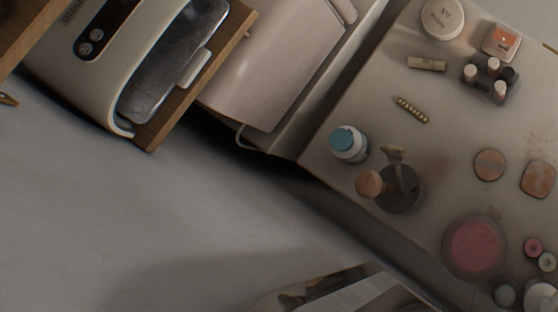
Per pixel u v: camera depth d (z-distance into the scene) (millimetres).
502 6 2014
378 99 1194
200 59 775
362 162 1164
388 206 1143
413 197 1146
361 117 1186
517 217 1134
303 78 1087
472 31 1226
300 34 979
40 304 318
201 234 598
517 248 1120
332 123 1184
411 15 1237
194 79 780
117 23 703
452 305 1174
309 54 1053
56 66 700
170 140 931
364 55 1296
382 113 1187
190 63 774
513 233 1127
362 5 1180
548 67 1205
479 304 1444
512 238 1125
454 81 1201
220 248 595
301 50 1015
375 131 1178
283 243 777
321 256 846
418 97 1194
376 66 1211
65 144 591
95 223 460
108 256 422
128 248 456
